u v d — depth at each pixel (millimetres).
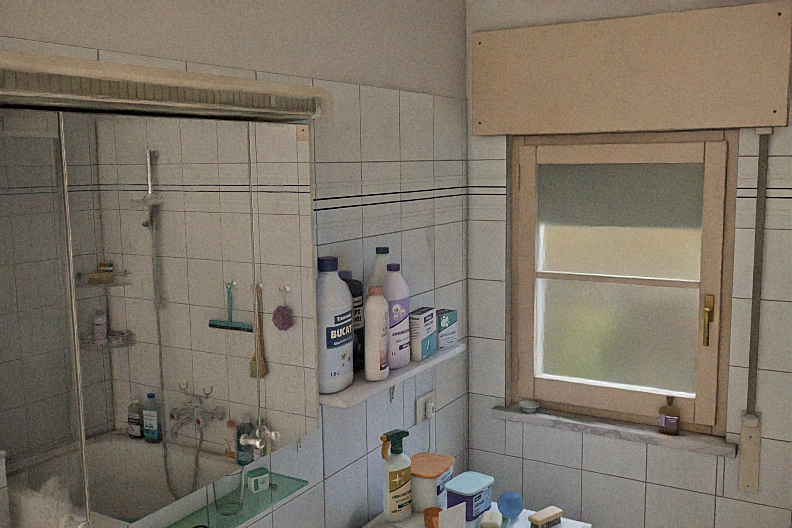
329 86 1918
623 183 2407
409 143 2274
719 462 2317
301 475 1908
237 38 1638
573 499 2570
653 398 2419
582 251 2500
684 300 2357
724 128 2195
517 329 2647
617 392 2475
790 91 2099
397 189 2229
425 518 2051
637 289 2425
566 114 2349
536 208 2548
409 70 2264
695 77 2152
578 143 2462
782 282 2171
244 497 1729
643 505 2451
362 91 2045
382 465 2243
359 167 2053
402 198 2256
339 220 1987
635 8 2288
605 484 2507
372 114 2093
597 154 2416
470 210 2633
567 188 2500
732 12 2085
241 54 1652
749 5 2062
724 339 2310
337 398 1722
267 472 1692
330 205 1950
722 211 2251
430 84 2378
